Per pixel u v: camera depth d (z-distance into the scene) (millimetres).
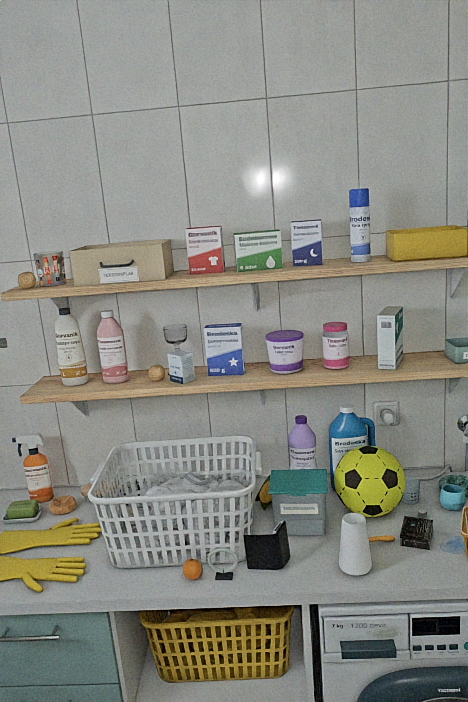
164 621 1818
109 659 1527
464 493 1757
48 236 1828
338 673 1494
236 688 1659
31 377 1953
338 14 1628
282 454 1981
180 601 1441
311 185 1750
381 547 1567
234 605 1437
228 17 1643
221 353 1772
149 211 1793
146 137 1737
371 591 1407
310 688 1543
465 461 1929
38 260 1708
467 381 1884
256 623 1601
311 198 1760
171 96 1704
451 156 1709
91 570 1574
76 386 1809
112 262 1653
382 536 1577
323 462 1981
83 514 1858
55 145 1756
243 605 1435
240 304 1854
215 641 1635
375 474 1620
